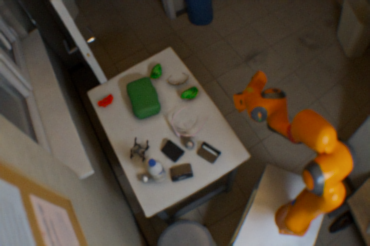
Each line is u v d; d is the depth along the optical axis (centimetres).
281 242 115.8
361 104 176.4
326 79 198.9
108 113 160.0
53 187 87.9
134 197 208.2
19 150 78.1
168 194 129.3
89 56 149.6
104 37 295.0
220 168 127.3
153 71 159.0
